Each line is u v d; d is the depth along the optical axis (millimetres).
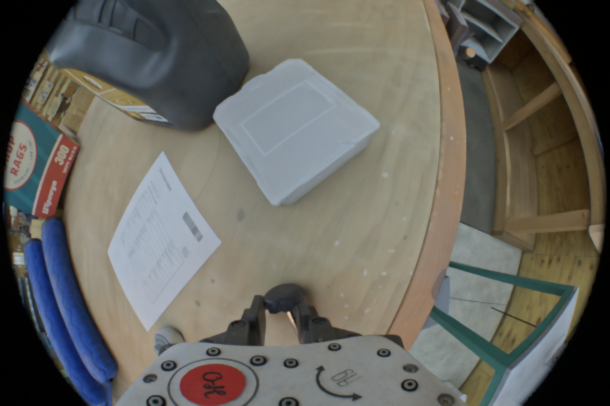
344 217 141
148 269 152
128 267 157
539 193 716
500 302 773
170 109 116
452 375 705
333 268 136
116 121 215
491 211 924
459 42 226
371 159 146
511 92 912
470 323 802
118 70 62
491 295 811
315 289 134
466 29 181
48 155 136
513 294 731
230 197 154
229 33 113
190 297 143
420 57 161
